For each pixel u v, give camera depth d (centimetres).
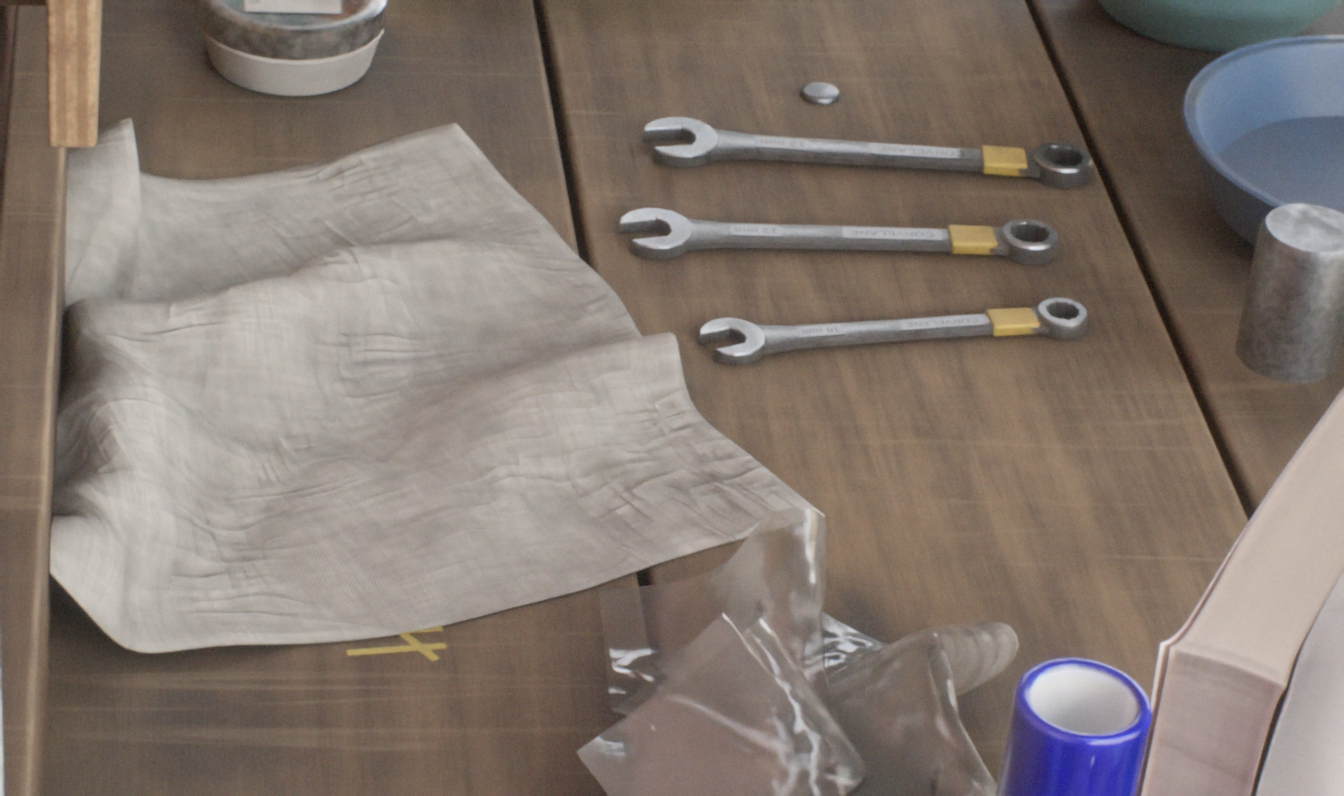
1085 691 69.5
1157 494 113.6
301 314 113.4
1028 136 133.0
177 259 119.4
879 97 134.5
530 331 118.2
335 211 123.6
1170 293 124.2
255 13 129.5
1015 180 130.0
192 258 119.7
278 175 125.2
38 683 91.3
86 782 97.0
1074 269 125.0
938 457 114.2
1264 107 131.8
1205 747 76.0
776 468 112.9
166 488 104.4
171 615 102.9
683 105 132.6
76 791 96.7
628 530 109.1
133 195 116.1
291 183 124.9
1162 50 139.9
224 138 127.4
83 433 105.0
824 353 118.9
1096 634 106.9
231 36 129.0
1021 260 124.9
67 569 99.4
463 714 101.0
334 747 99.2
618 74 134.2
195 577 104.1
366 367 114.6
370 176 125.9
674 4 139.5
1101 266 125.4
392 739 99.8
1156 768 76.7
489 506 107.7
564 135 130.7
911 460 113.9
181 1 136.0
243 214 122.7
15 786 86.0
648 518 109.8
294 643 102.8
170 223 120.7
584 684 102.6
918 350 119.6
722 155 128.9
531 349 117.3
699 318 120.0
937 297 122.6
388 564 105.3
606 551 108.0
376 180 125.7
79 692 100.3
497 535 106.9
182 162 125.7
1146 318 122.7
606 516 109.6
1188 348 121.4
